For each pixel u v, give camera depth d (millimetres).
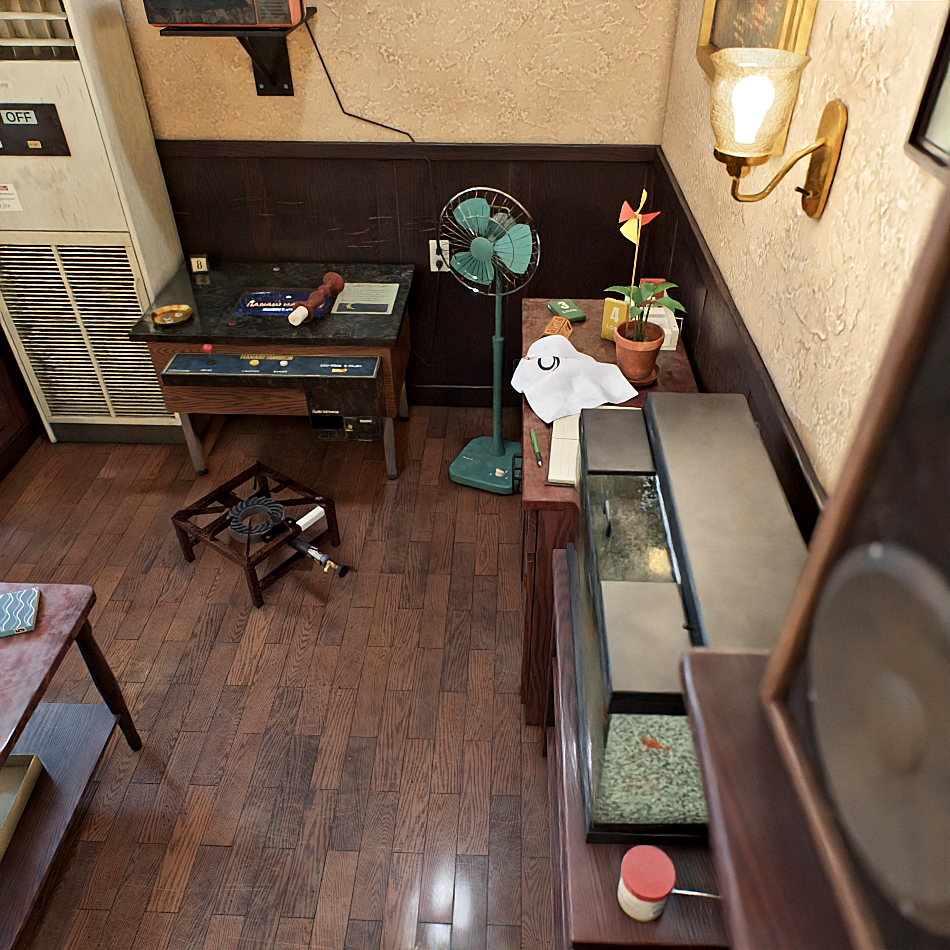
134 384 2919
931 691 358
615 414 1368
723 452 1219
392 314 2591
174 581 2509
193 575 2530
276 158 2692
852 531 429
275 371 2471
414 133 2631
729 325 1679
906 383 373
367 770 1994
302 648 2299
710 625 947
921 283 346
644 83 2511
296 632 2346
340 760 2016
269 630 2352
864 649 416
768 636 934
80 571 2544
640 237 2816
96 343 2944
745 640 929
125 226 2526
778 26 1427
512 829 1874
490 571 2544
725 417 1294
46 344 2814
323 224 2832
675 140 2379
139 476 2930
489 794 1943
